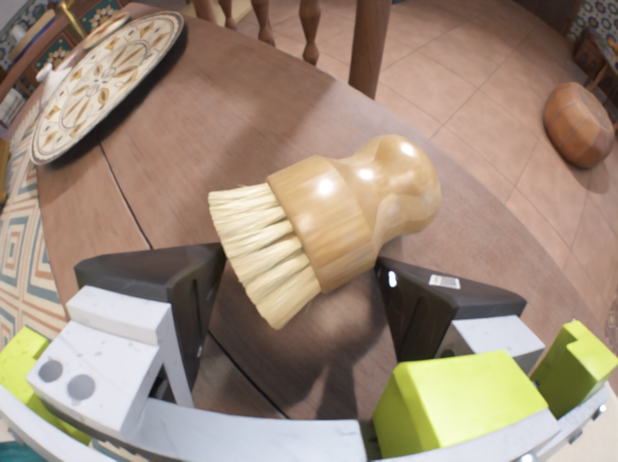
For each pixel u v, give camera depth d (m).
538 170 0.922
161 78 0.199
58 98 0.207
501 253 0.127
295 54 1.234
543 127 0.997
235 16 0.732
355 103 0.165
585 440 0.070
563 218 0.843
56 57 1.083
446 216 0.137
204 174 0.158
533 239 0.127
